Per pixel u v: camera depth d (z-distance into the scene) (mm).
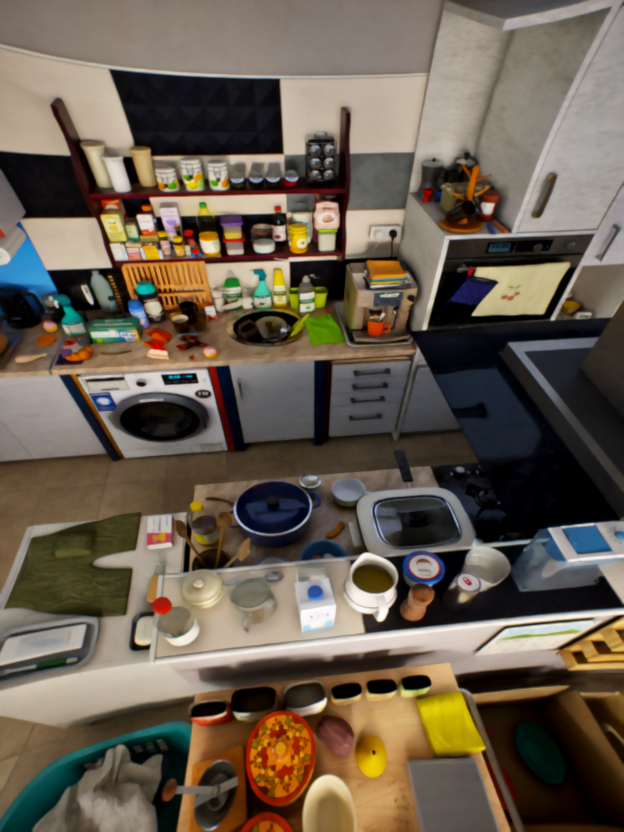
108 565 1599
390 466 2981
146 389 2515
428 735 1255
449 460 3025
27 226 2301
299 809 1173
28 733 1979
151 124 2026
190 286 2602
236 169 2195
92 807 1598
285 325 2660
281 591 1195
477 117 2123
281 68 1935
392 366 2576
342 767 1213
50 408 2542
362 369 2568
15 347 2444
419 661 1531
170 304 2665
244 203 2324
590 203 1926
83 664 1377
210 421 2789
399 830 1162
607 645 1464
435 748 1232
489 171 2116
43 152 2070
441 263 2067
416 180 2307
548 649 1589
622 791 1679
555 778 1868
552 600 1186
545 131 1719
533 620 1152
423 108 2069
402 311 2462
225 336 2544
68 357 2342
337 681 1337
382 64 1966
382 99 2043
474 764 1212
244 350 2451
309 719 1273
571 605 1178
